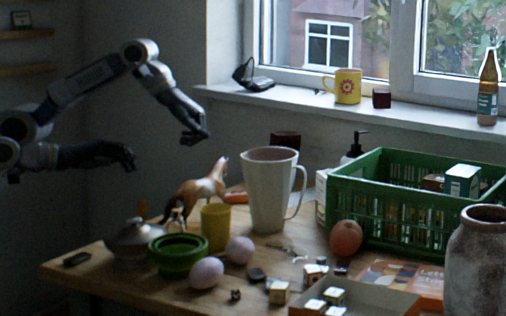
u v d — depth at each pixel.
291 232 1.772
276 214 1.751
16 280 2.366
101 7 2.443
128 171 1.599
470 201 1.587
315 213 1.859
